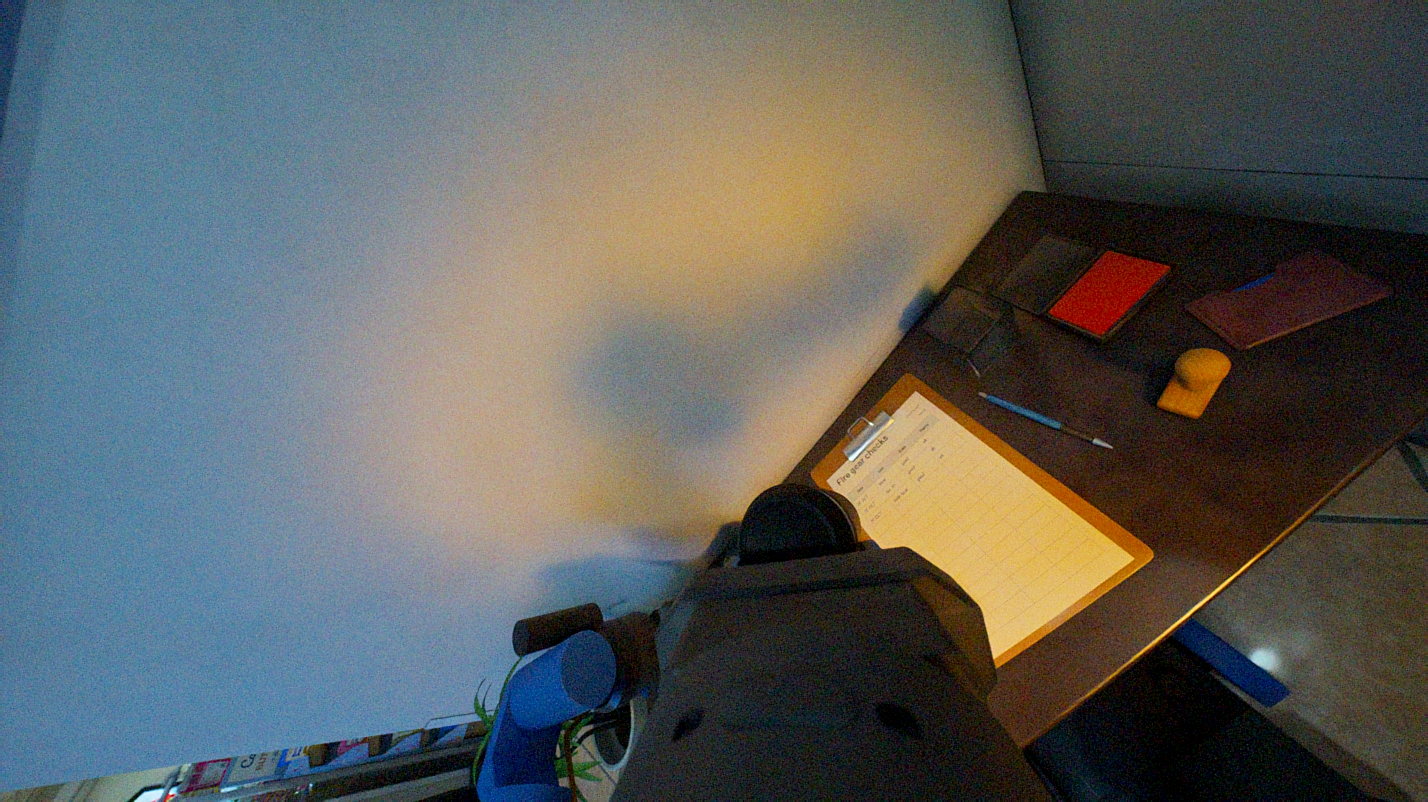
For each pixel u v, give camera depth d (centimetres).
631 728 51.9
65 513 25.3
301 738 48.7
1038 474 38.8
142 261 21.0
